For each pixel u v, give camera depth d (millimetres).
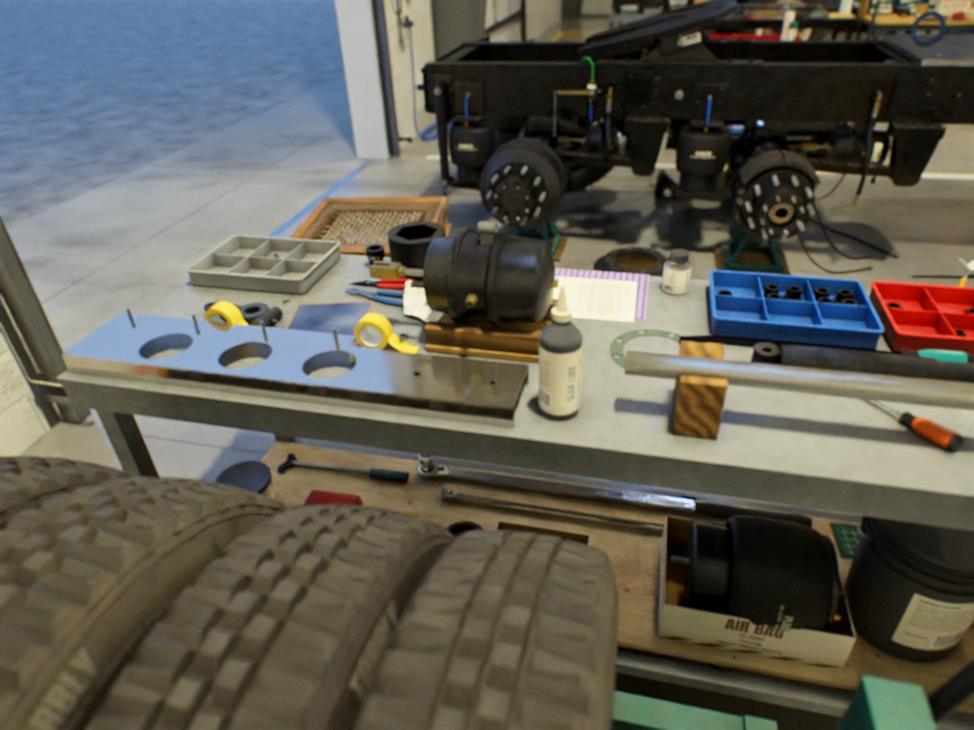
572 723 670
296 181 5546
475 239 1446
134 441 1636
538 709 681
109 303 3776
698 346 1262
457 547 955
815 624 1525
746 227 3407
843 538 1915
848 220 4428
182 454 2642
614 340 1526
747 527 1611
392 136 5974
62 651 789
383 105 5778
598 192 5063
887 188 4917
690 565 1652
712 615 1581
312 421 1364
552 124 4049
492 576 860
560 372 1219
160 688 728
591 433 1251
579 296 1712
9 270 2438
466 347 1485
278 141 6659
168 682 725
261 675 725
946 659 1597
